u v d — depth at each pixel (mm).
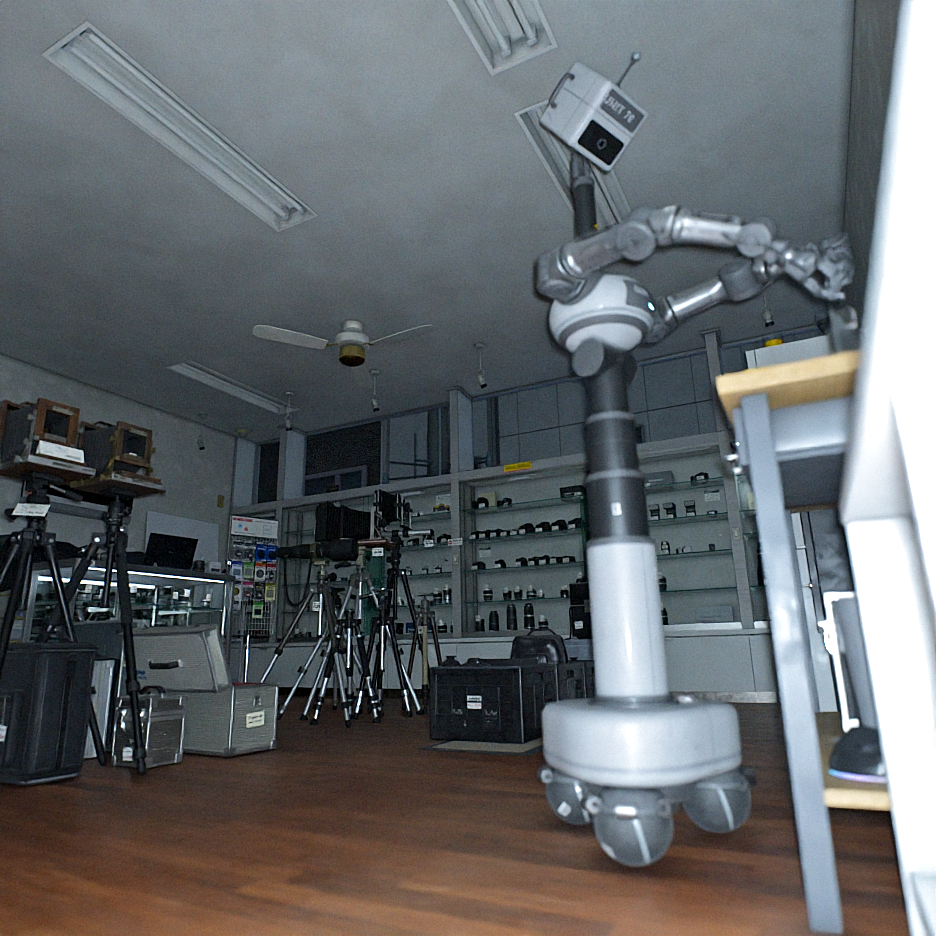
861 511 804
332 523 4250
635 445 1487
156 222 3414
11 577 4350
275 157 2984
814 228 3577
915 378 342
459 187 3212
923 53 187
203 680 2433
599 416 1490
